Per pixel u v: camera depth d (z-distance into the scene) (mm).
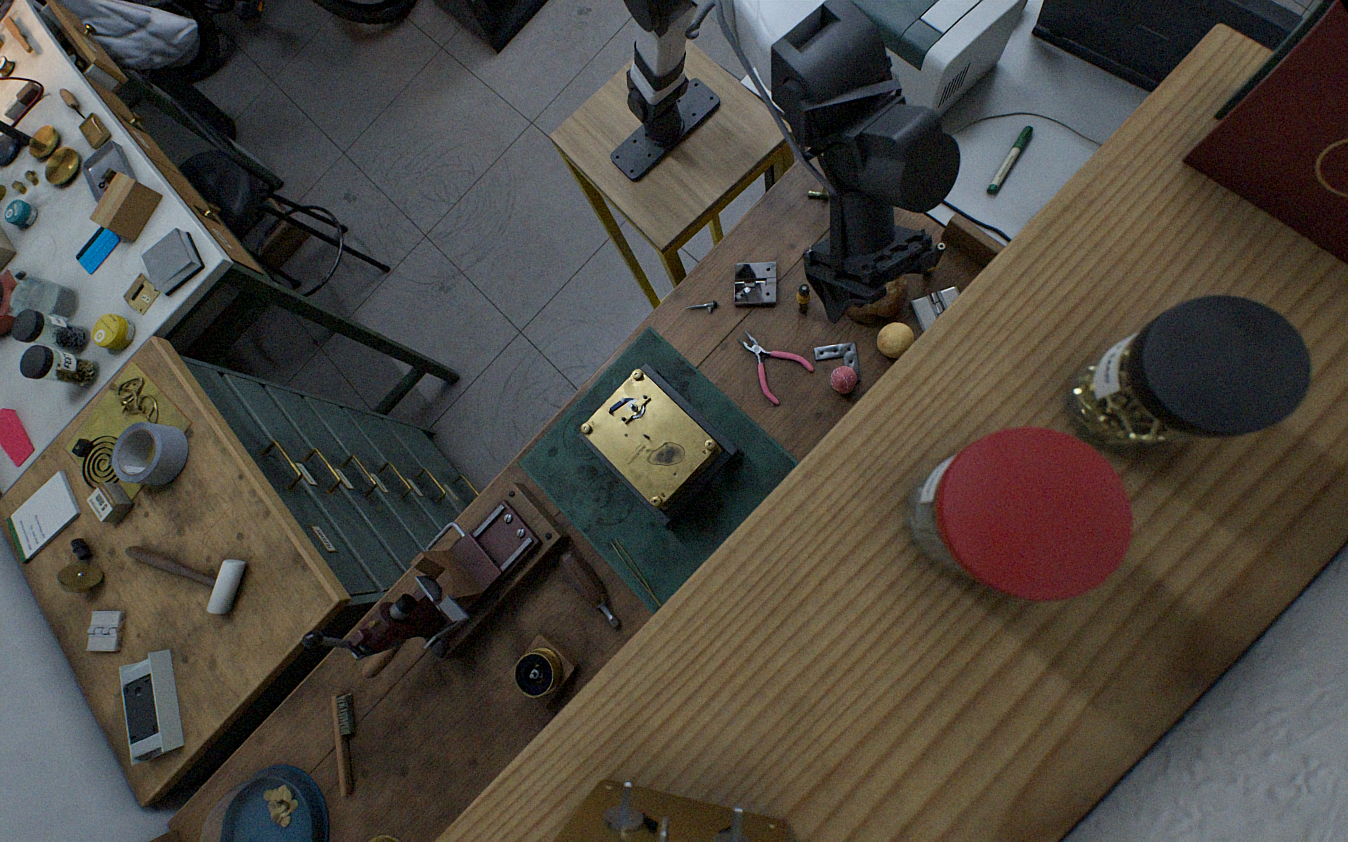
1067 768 321
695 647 376
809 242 867
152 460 973
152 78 2091
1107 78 975
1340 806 214
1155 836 275
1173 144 370
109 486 1013
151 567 989
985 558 251
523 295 1996
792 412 825
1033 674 333
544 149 2090
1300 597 315
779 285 864
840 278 552
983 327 374
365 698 883
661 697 375
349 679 895
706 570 384
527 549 815
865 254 524
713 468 774
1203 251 355
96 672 974
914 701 343
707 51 2020
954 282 810
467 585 781
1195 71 375
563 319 1945
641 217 916
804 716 355
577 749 380
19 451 1126
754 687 364
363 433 1523
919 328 809
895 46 924
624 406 769
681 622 381
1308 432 326
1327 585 306
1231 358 262
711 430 784
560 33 2172
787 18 430
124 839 869
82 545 1011
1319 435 325
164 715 903
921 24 896
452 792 828
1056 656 332
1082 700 326
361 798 855
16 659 944
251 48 2515
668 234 900
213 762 987
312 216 2057
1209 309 268
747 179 911
